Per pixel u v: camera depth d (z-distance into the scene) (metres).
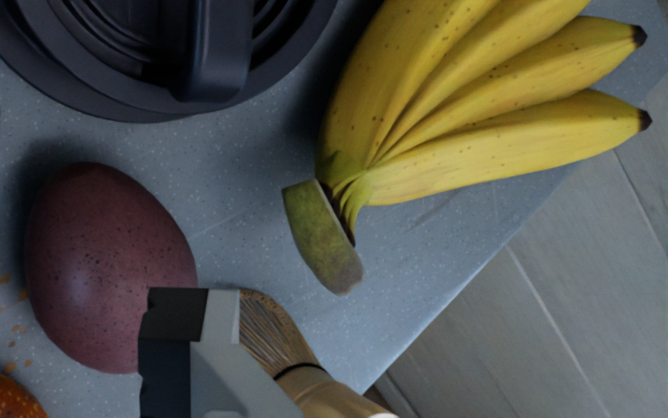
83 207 0.367
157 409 0.172
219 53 0.356
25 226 0.405
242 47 0.360
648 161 0.712
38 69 0.393
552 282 0.952
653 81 0.567
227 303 0.174
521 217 0.535
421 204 0.501
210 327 0.169
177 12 0.392
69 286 0.366
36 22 0.356
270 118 0.452
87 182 0.372
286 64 0.407
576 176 0.791
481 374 1.281
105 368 0.384
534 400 1.207
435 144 0.444
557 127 0.471
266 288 0.465
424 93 0.438
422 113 0.439
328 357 0.489
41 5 0.356
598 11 0.538
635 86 0.561
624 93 0.557
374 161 0.423
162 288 0.178
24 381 0.416
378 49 0.438
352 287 0.405
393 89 0.431
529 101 0.471
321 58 0.459
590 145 0.482
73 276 0.365
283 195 0.388
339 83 0.437
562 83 0.471
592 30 0.469
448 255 0.515
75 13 0.368
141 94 0.379
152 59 0.381
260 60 0.405
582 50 0.464
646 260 0.804
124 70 0.385
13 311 0.408
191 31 0.354
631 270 0.831
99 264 0.364
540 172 0.537
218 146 0.441
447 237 0.513
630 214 0.774
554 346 1.052
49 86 0.397
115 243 0.366
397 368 1.543
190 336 0.167
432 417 1.595
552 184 0.542
